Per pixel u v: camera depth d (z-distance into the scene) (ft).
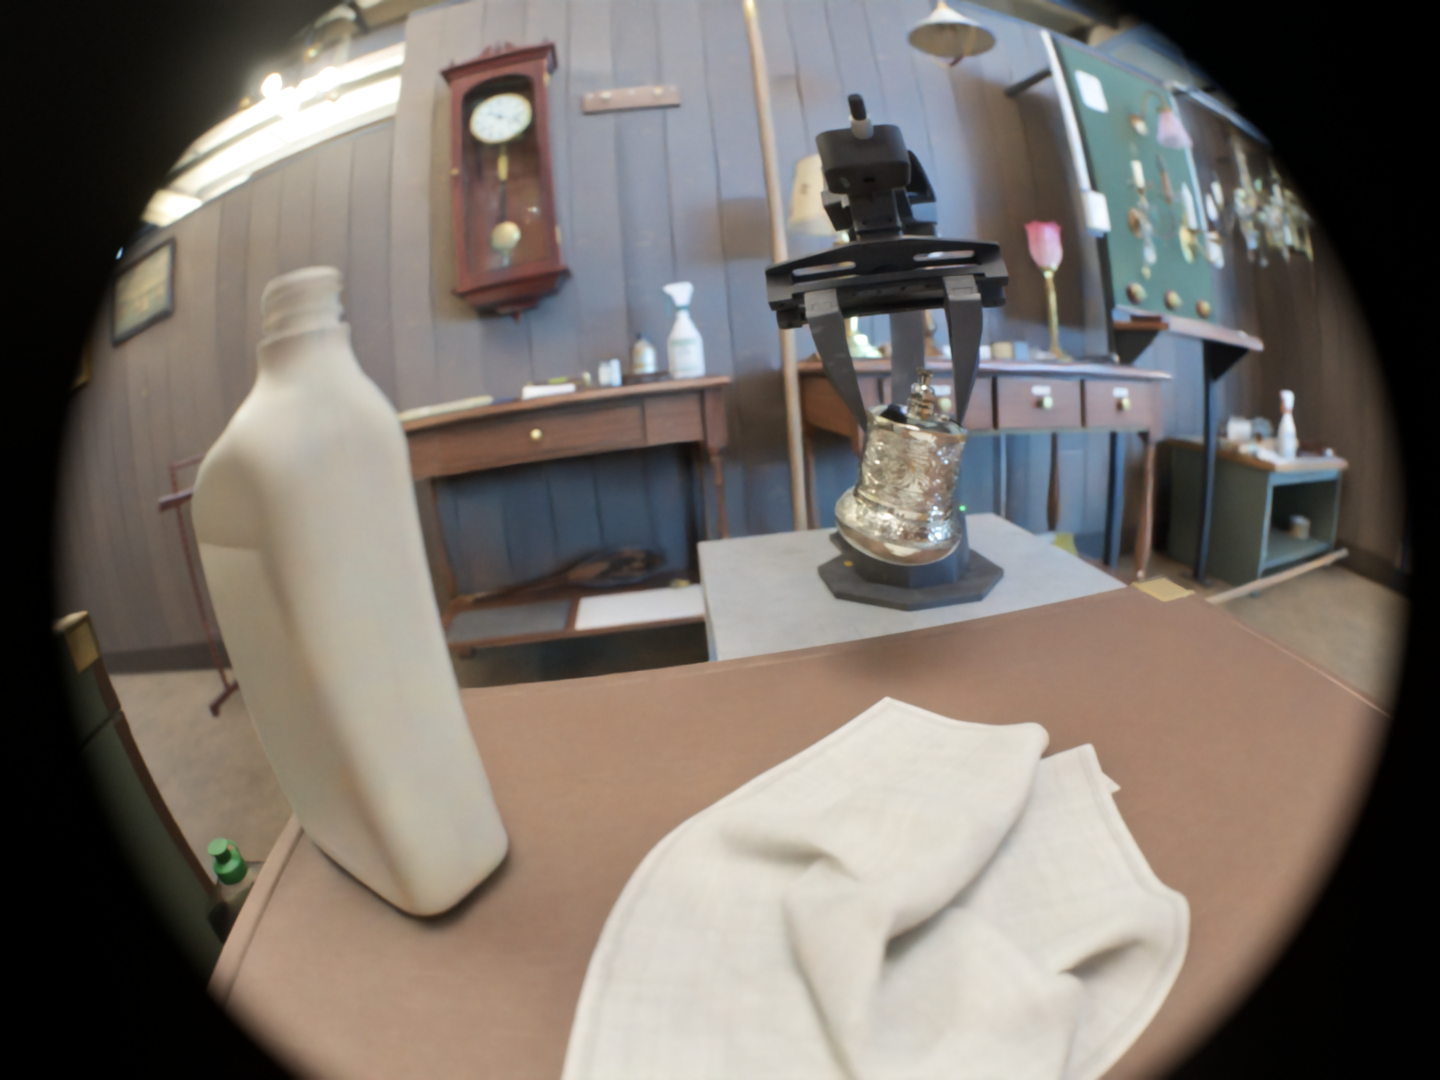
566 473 6.103
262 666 0.528
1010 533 2.753
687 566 6.573
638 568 5.944
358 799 0.520
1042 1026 0.345
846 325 5.041
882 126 0.842
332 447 0.471
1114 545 5.831
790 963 0.545
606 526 6.321
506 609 5.656
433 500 5.722
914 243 1.078
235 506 0.450
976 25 3.483
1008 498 6.944
